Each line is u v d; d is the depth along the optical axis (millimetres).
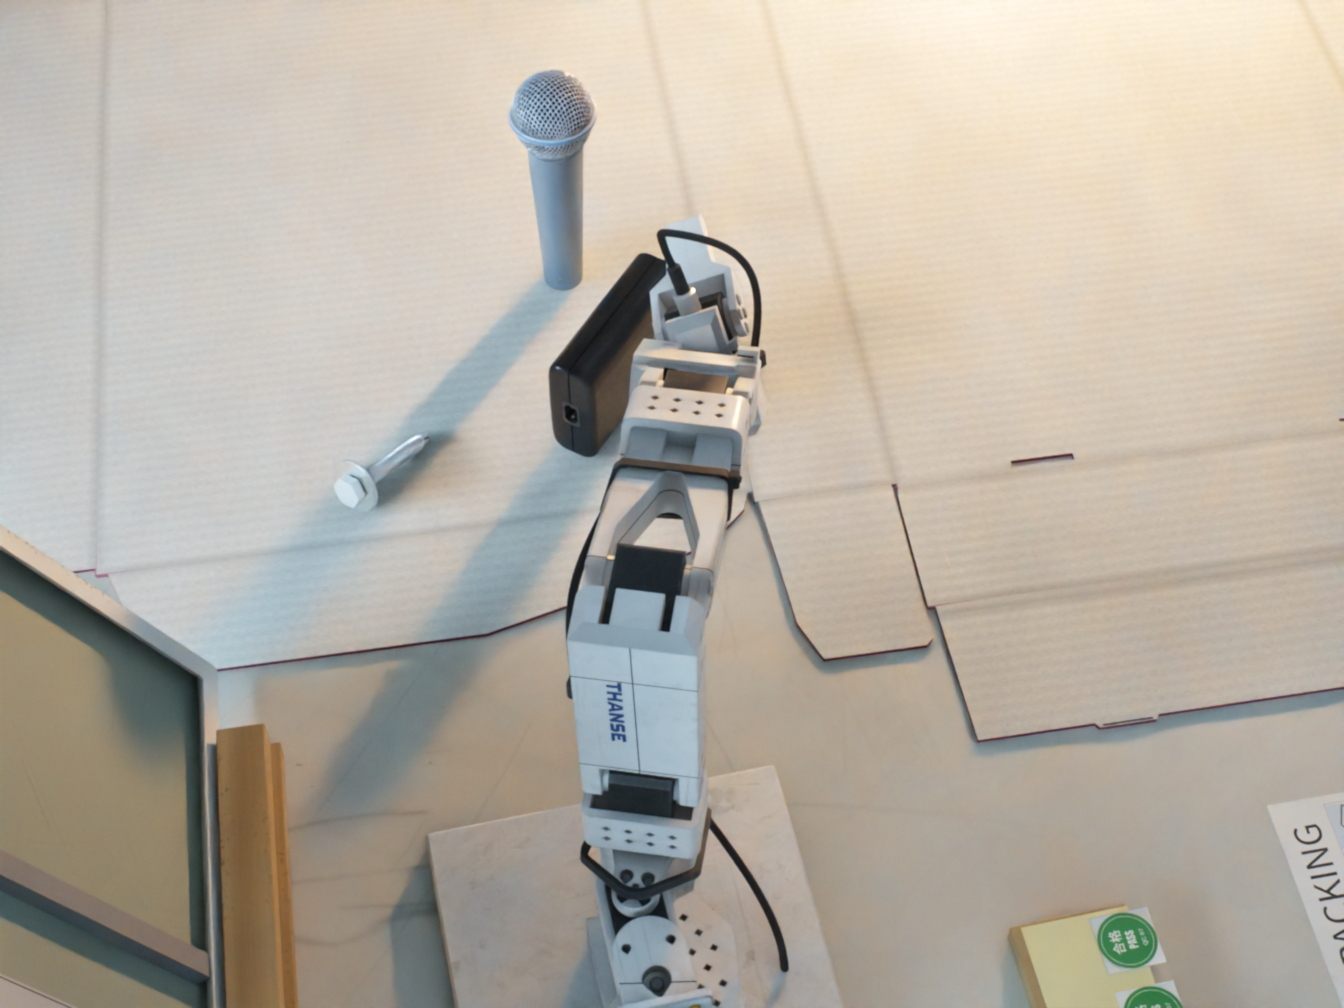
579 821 1076
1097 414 1250
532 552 1190
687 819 960
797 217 1348
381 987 1036
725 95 1417
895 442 1238
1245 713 1130
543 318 1296
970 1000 1031
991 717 1125
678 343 1033
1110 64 1437
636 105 1411
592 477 1222
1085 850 1081
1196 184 1367
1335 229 1343
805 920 1043
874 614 1165
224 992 1009
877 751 1116
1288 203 1357
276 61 1439
